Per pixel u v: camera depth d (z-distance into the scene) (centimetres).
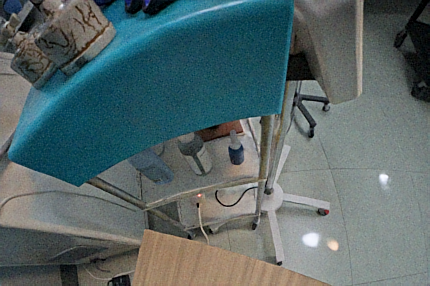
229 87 11.6
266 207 68.2
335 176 67.3
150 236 26.2
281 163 64.9
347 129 60.2
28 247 38.3
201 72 9.6
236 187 64.2
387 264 64.8
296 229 76.0
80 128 12.5
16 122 17.8
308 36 6.1
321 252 74.1
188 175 38.9
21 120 10.2
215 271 24.3
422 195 51.9
